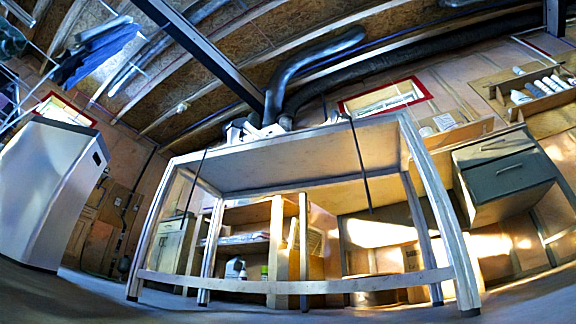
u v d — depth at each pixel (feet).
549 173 2.128
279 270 3.799
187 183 10.583
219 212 3.824
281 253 4.027
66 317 0.538
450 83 6.423
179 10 5.594
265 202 5.397
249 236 4.822
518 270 2.772
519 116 4.210
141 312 1.255
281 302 3.334
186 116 10.536
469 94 5.801
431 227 4.045
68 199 2.311
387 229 4.503
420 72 7.405
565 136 3.531
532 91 4.198
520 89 4.727
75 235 5.593
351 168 3.400
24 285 0.707
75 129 2.679
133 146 10.623
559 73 4.211
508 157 2.605
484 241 3.521
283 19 6.774
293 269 3.837
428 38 7.129
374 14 6.532
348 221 5.089
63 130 2.568
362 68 7.915
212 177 3.622
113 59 7.431
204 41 6.457
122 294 2.149
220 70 6.885
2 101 1.853
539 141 3.892
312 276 4.224
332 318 2.003
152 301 2.185
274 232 4.607
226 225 7.043
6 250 1.259
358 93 8.349
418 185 4.124
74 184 2.435
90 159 2.783
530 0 4.751
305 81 8.205
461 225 3.743
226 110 10.104
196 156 3.058
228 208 5.787
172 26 5.409
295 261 4.002
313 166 3.346
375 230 4.624
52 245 1.906
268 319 1.919
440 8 6.049
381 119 2.475
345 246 4.717
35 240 1.580
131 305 1.469
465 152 3.035
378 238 4.472
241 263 5.081
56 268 1.923
